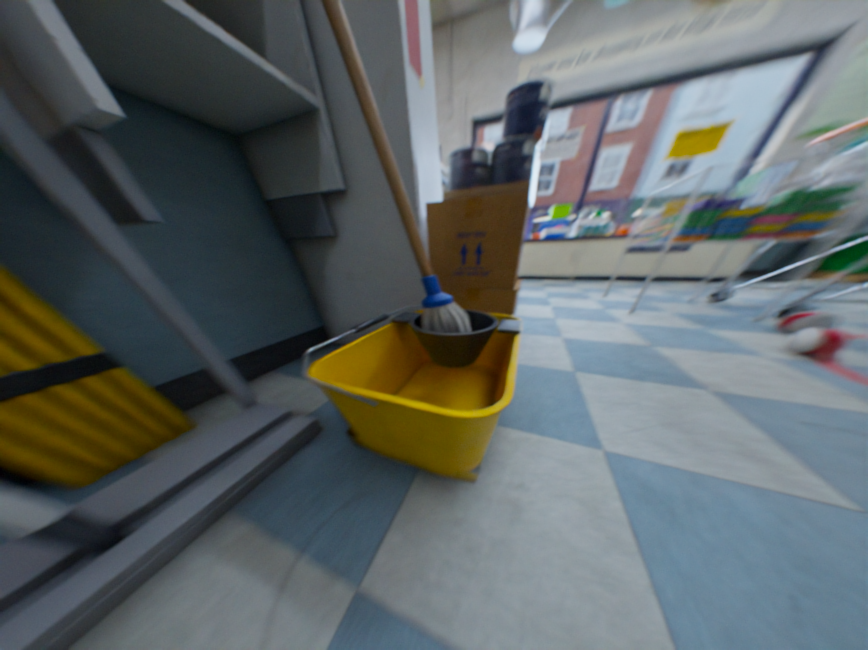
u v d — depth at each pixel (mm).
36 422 297
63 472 320
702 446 384
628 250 2182
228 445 362
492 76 2266
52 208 326
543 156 2568
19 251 310
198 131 447
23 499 199
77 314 360
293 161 489
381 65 369
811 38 1639
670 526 275
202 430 446
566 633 200
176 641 201
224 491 293
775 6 1605
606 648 192
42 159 225
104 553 238
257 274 591
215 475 313
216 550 262
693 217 899
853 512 285
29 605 208
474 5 2033
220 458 347
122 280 394
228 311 546
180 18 254
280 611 216
